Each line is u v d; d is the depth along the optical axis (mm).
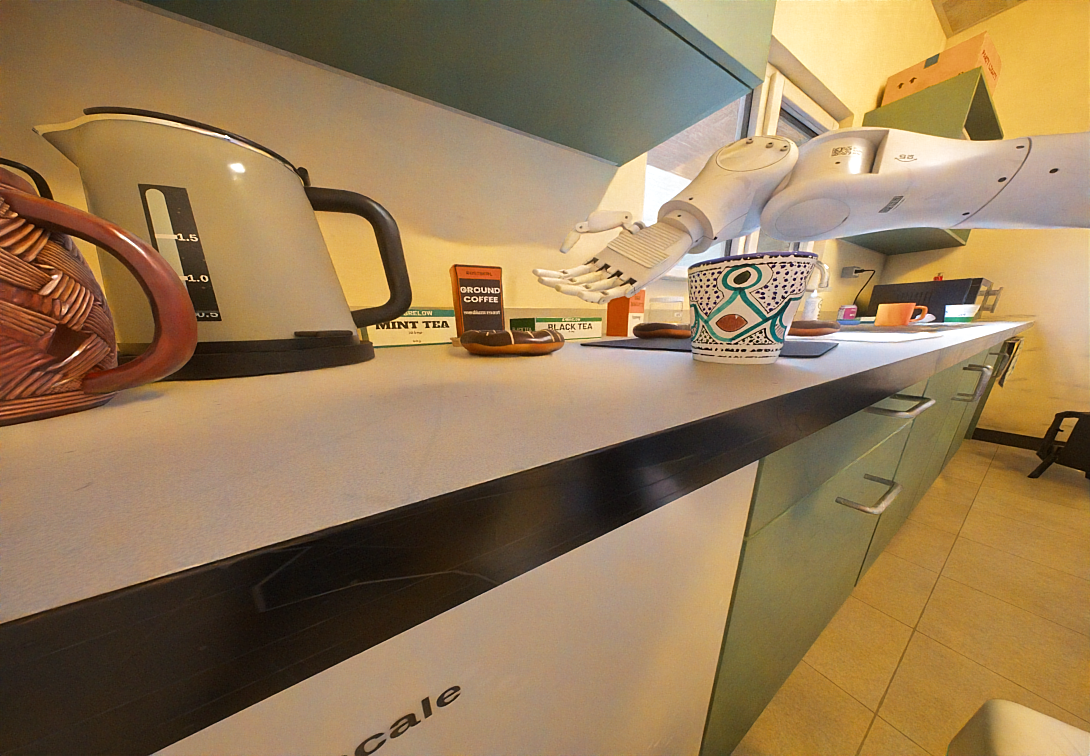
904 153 253
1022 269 1615
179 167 196
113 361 144
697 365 238
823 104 1289
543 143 676
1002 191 238
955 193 248
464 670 118
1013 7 1514
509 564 77
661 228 326
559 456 81
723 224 312
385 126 528
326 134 492
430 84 505
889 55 1393
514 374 211
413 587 64
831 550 486
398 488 67
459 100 543
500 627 123
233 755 82
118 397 160
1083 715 569
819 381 171
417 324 485
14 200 111
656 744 248
